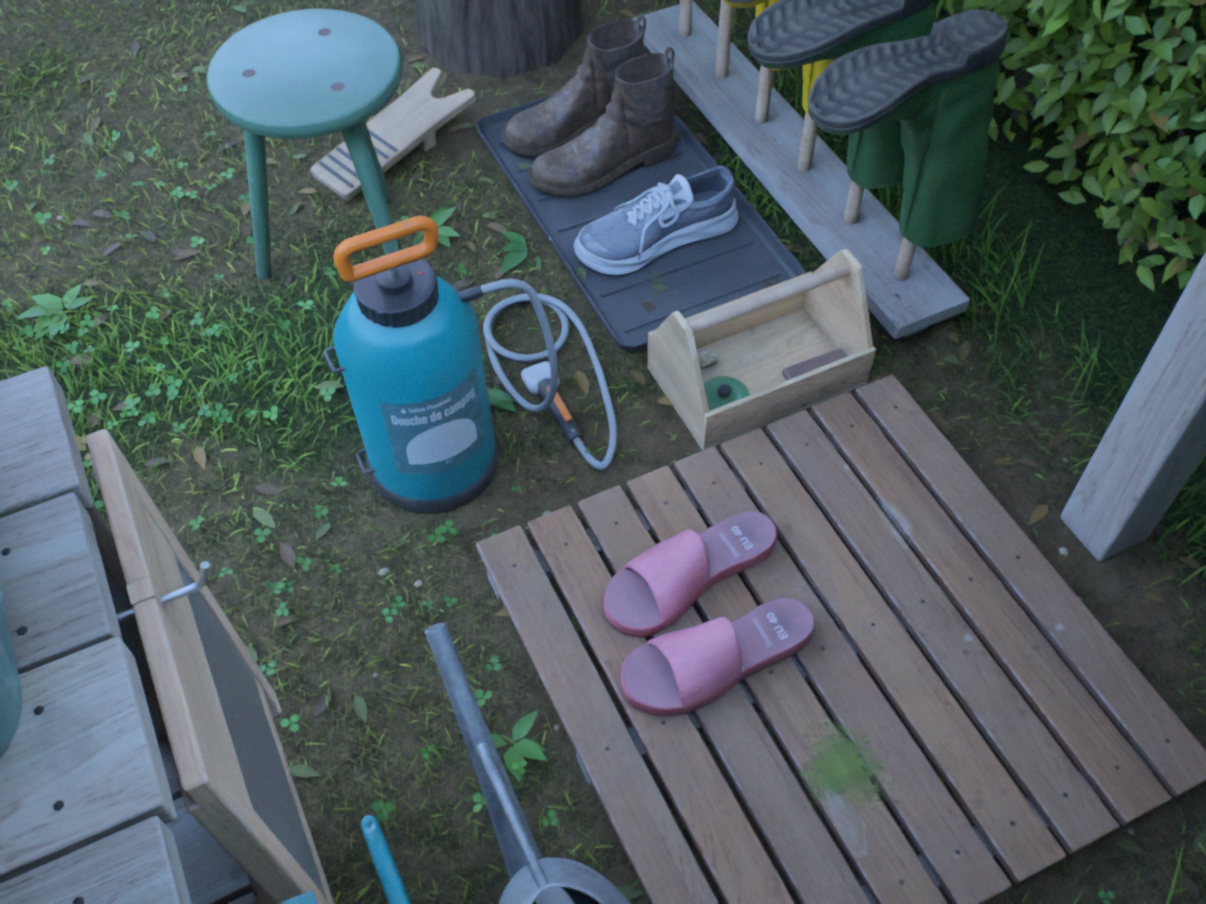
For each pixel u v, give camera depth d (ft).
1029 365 6.231
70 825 2.012
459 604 5.421
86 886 1.951
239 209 7.048
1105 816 4.661
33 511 2.399
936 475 5.653
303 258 6.791
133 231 6.946
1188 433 4.714
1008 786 4.739
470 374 5.139
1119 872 4.660
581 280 6.634
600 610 5.243
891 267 6.317
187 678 2.458
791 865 4.565
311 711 5.118
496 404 6.060
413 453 5.327
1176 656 5.212
